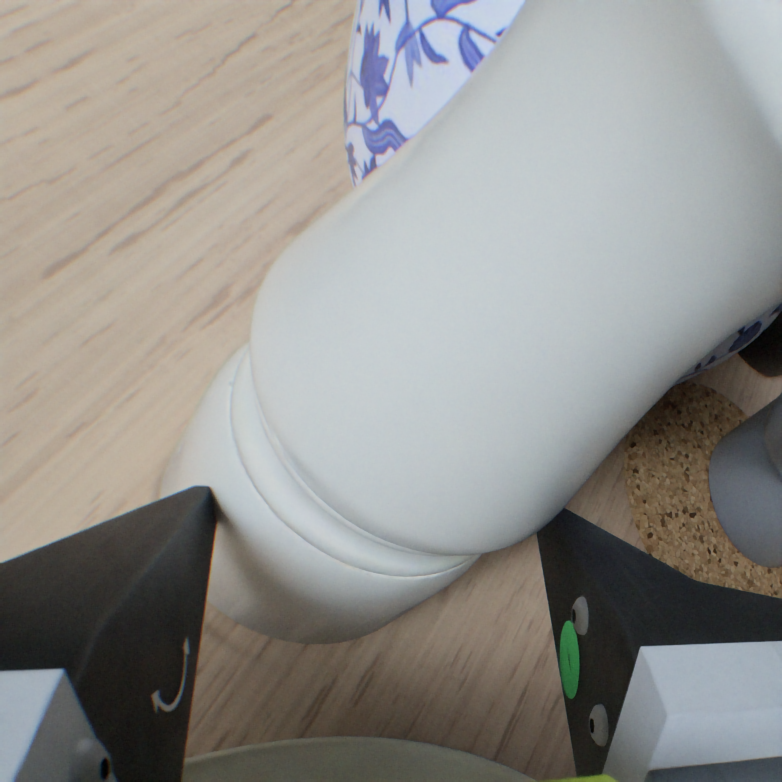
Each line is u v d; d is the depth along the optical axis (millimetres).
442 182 67
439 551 104
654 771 80
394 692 162
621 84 52
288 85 178
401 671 165
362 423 84
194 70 162
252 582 124
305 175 176
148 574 82
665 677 78
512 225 64
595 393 78
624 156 55
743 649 85
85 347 135
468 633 180
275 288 87
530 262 66
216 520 116
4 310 127
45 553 82
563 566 115
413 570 120
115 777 72
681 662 80
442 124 69
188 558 99
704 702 76
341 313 79
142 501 136
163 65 157
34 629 67
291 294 84
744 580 260
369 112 147
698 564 243
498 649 185
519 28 59
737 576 257
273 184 170
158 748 84
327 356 82
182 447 122
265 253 164
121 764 73
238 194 163
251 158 167
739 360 304
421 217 70
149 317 144
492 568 189
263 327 88
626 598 94
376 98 143
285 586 121
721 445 256
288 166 173
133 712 77
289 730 145
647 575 103
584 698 104
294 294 84
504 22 125
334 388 83
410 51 132
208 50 166
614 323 69
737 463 243
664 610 92
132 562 83
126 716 75
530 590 197
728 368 296
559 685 196
